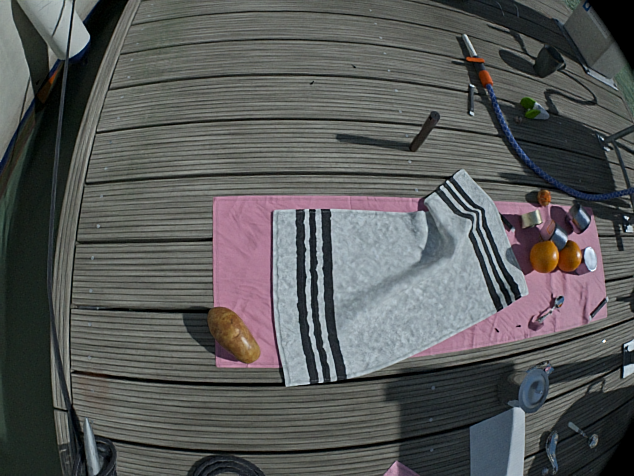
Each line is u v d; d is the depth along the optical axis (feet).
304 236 2.011
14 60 2.687
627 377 1.779
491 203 2.078
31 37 2.804
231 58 2.366
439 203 2.079
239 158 2.145
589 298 1.957
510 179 2.187
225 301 1.919
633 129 1.951
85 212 2.033
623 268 2.042
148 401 1.761
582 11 2.367
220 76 2.337
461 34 2.616
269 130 2.202
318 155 2.164
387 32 2.513
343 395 1.806
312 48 2.413
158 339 1.855
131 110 2.233
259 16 2.511
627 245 2.104
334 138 2.200
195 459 1.683
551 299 1.958
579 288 1.984
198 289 1.934
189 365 1.825
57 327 1.837
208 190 2.086
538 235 2.077
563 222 2.118
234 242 2.005
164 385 1.790
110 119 2.214
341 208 2.075
